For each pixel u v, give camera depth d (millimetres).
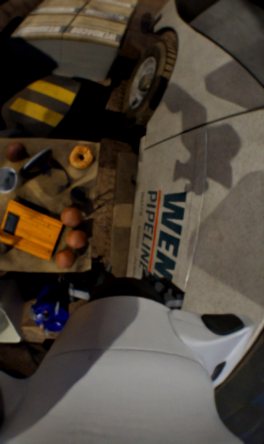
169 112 599
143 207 832
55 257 599
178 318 75
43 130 866
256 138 266
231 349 65
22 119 788
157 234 699
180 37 409
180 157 548
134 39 1064
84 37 521
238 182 334
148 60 790
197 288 457
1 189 403
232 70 263
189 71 433
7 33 409
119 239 1115
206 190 439
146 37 1086
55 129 916
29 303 1354
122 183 1040
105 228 1483
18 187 479
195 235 476
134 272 918
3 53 564
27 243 531
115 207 1058
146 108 819
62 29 440
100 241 1492
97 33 530
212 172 413
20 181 462
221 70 299
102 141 1300
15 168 476
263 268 266
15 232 506
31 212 516
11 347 1341
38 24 351
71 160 526
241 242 328
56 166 532
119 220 1087
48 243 560
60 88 816
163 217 657
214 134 388
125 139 1364
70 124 1084
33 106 789
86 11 407
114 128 1306
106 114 1249
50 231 555
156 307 84
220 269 383
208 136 411
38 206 539
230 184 358
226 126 342
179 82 504
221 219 389
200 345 57
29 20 297
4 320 1058
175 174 581
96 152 571
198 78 401
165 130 639
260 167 271
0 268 520
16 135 678
